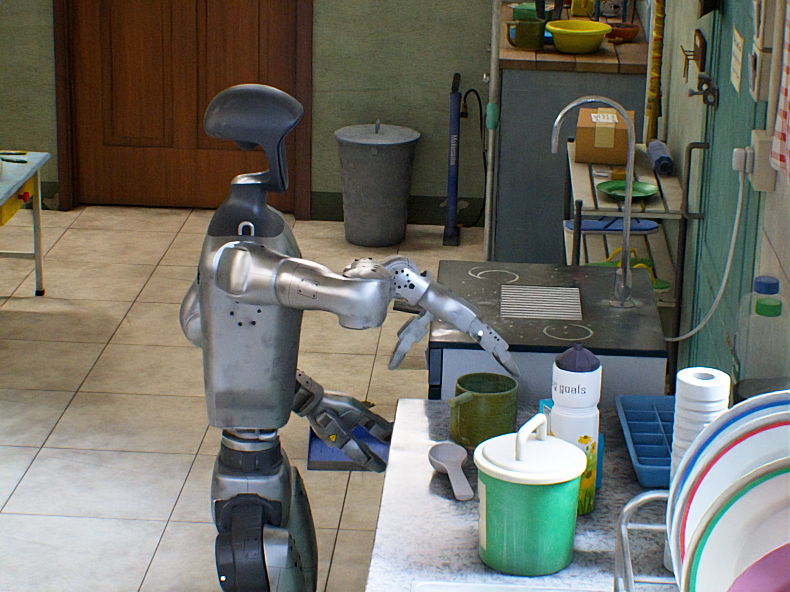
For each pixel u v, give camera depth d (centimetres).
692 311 423.8
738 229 353.8
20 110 675.9
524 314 290.2
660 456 254.3
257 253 244.9
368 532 427.7
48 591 395.7
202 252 255.8
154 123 683.6
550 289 303.8
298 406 290.5
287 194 688.1
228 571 260.2
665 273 455.9
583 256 468.2
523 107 547.1
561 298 298.6
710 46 406.5
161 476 455.3
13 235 653.3
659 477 246.2
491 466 218.8
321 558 414.1
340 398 292.4
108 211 686.6
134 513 434.4
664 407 270.4
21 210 685.0
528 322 286.3
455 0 655.2
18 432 480.0
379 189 642.0
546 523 218.9
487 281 306.1
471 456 256.0
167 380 519.1
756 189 300.7
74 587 397.8
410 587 217.8
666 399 270.2
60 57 668.1
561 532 220.5
